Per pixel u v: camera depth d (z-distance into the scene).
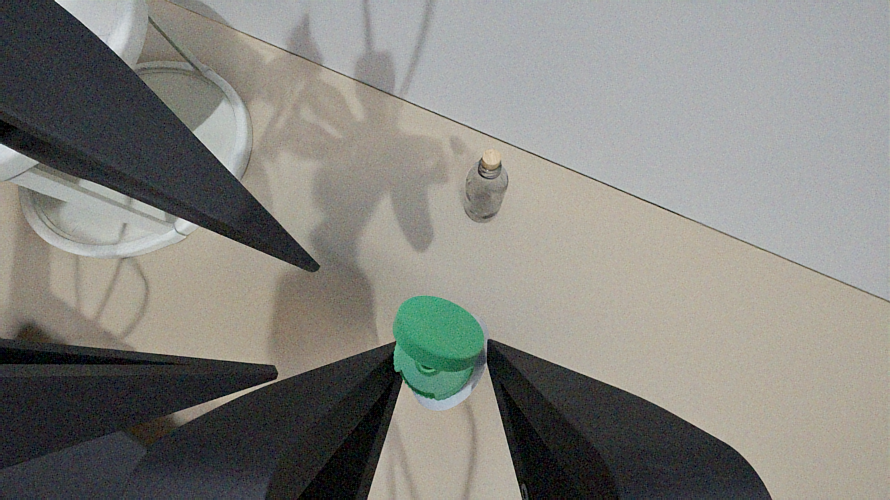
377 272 0.326
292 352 0.306
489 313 0.311
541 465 0.076
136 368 0.061
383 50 0.330
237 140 0.363
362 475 0.074
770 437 0.273
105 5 0.250
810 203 0.252
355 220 0.344
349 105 0.389
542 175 0.353
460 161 0.361
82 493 0.236
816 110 0.195
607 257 0.323
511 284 0.318
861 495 0.259
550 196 0.345
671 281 0.314
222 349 0.309
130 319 0.320
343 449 0.080
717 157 0.255
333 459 0.078
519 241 0.331
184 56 0.377
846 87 0.179
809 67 0.179
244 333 0.312
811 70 0.179
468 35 0.266
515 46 0.254
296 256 0.080
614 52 0.222
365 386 0.073
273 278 0.328
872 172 0.211
